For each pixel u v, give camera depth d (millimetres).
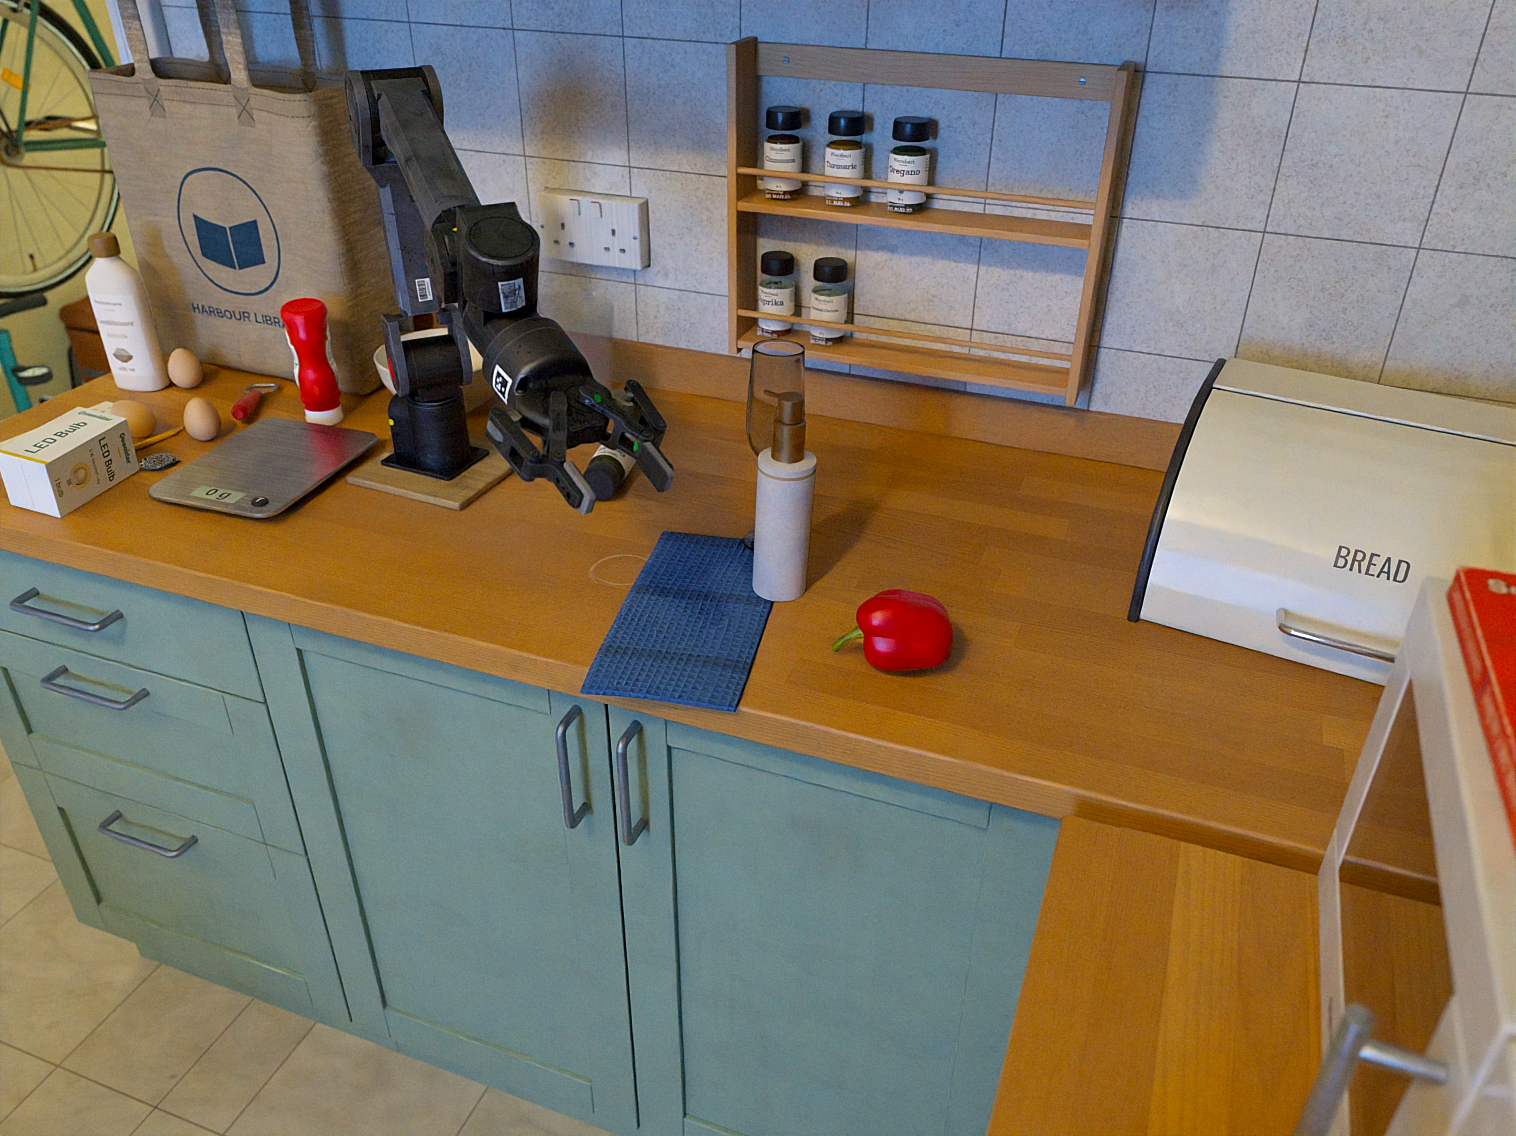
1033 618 1153
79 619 1395
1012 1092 718
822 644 1113
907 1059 1260
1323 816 923
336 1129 1672
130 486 1369
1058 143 1292
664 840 1214
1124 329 1365
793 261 1439
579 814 1215
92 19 2894
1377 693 1056
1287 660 1098
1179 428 1388
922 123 1292
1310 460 1089
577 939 1353
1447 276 1220
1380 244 1228
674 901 1261
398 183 1232
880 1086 1300
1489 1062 455
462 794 1310
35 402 3335
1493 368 1247
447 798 1323
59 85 3216
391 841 1404
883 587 1198
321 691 1310
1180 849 891
